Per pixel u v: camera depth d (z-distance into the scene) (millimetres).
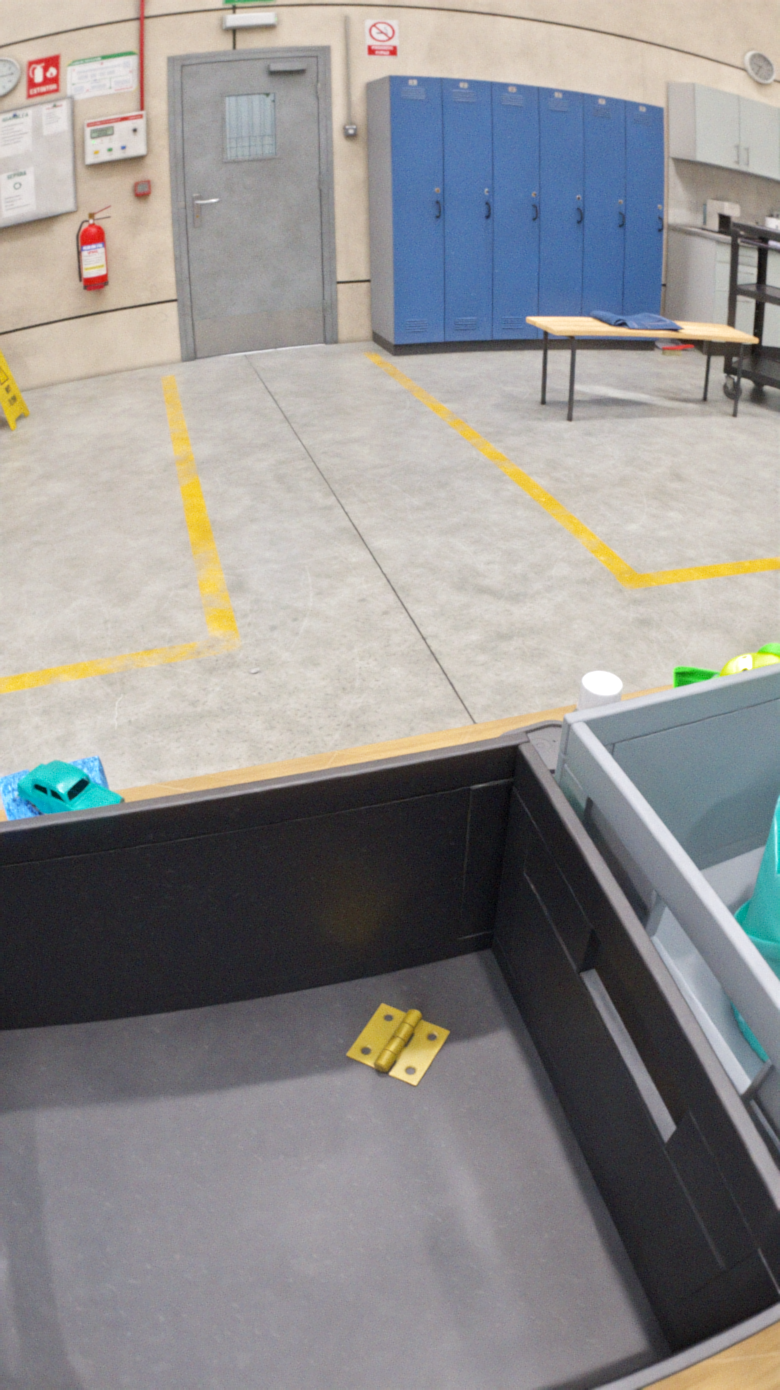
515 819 414
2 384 3850
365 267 4744
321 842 401
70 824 358
